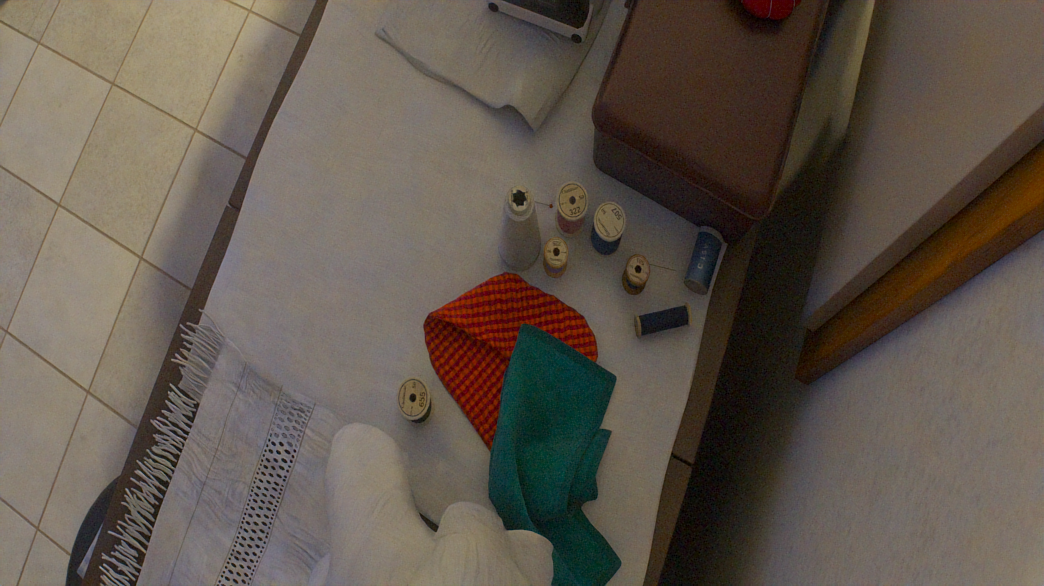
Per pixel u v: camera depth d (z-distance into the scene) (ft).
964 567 1.263
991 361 1.395
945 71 1.798
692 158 2.295
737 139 2.303
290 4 5.590
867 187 2.213
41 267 5.190
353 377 2.522
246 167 2.681
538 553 1.895
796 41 2.371
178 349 2.549
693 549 3.594
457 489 2.443
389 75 2.741
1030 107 1.284
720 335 2.549
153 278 5.167
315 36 2.774
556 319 2.540
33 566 4.759
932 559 1.387
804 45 2.368
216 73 5.481
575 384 2.496
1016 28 1.431
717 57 2.360
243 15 5.577
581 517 2.408
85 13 5.614
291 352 2.538
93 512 3.399
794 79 2.344
